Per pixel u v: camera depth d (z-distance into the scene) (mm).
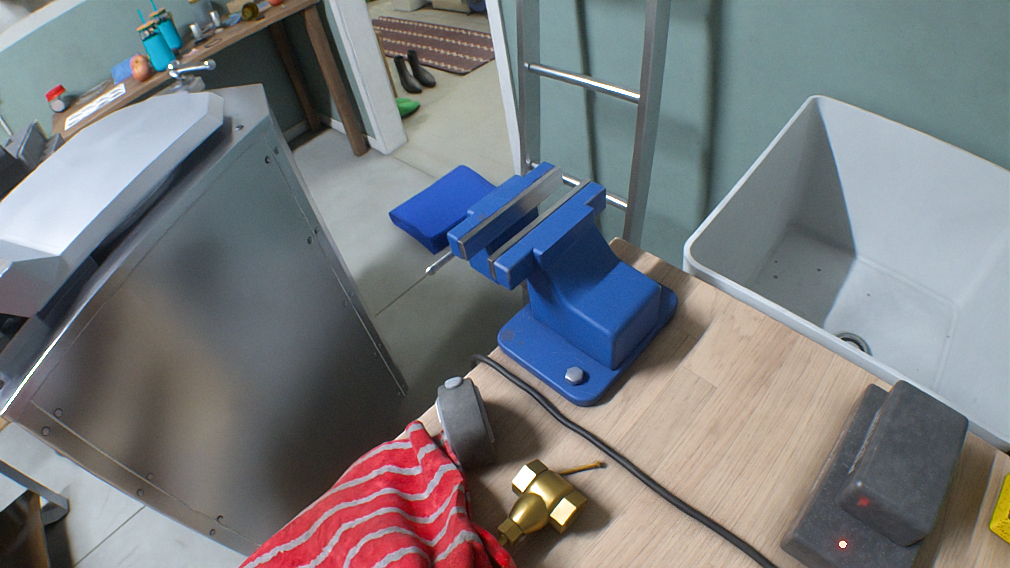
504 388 494
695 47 985
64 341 505
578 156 1507
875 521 285
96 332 552
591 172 1509
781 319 522
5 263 475
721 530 356
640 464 416
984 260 693
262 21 1871
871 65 723
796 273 922
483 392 495
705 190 1218
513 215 496
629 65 1150
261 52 2500
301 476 1006
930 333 762
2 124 1679
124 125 827
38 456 1558
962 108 631
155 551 1260
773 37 839
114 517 1350
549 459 435
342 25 2019
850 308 840
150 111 839
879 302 834
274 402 910
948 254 751
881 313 817
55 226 602
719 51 949
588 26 1161
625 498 398
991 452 333
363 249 2051
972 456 337
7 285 467
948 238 738
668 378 468
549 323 504
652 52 875
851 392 414
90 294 543
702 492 387
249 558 403
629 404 458
